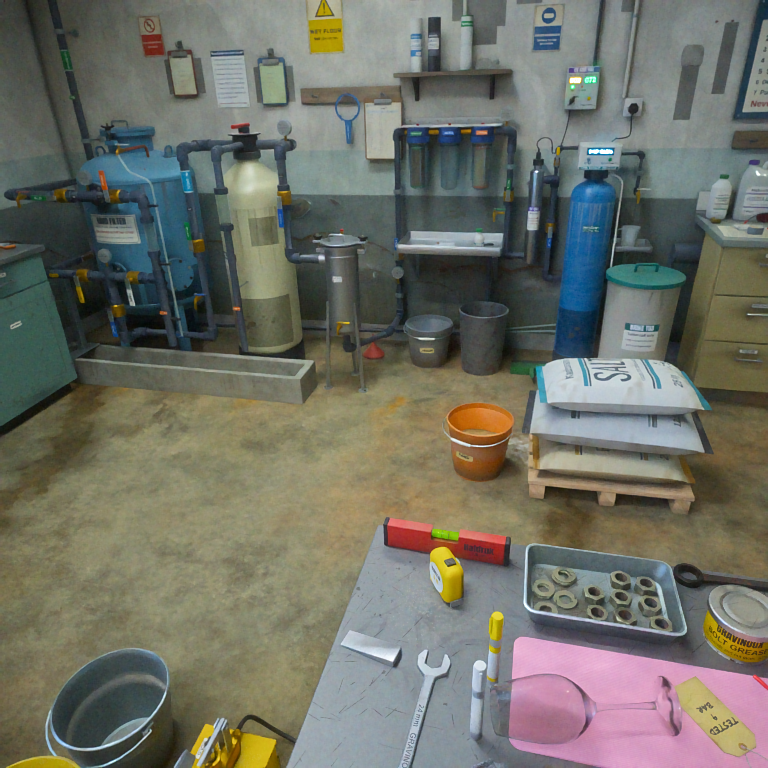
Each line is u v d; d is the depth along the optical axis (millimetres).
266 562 2188
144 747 1419
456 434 2506
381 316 4009
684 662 863
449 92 3288
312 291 4045
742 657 852
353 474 2669
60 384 3350
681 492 2345
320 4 3238
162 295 3302
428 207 3602
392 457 2782
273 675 1766
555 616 897
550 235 3383
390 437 2940
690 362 3139
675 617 904
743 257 2769
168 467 2760
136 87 3688
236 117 3627
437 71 3155
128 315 4495
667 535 2257
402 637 915
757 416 3021
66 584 2118
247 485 2617
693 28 2905
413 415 3129
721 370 3033
